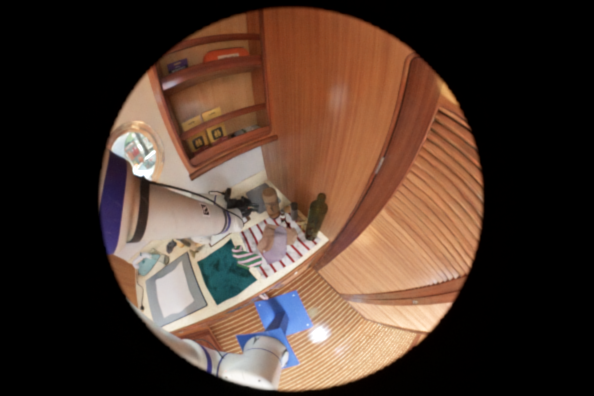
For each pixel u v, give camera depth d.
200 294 0.414
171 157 0.414
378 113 0.177
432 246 0.165
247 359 0.146
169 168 0.433
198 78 0.213
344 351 0.580
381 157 0.225
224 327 0.787
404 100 0.111
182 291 0.397
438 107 0.066
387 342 0.506
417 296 0.212
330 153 0.359
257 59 0.255
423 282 0.192
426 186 0.157
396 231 0.269
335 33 0.096
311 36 0.130
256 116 0.593
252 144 0.491
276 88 0.355
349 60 0.135
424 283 0.189
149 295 0.295
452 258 0.109
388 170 0.221
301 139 0.429
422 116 0.100
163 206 0.123
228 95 0.417
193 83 0.243
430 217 0.161
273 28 0.148
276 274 0.535
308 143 0.412
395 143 0.176
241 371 0.090
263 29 0.149
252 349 0.212
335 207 0.472
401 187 0.214
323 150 0.375
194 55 0.173
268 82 0.342
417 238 0.207
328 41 0.122
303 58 0.199
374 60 0.101
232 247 0.615
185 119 0.356
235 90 0.419
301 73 0.243
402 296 0.284
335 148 0.333
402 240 0.252
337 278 0.809
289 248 0.621
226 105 0.448
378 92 0.146
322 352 0.615
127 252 0.328
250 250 0.612
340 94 0.215
